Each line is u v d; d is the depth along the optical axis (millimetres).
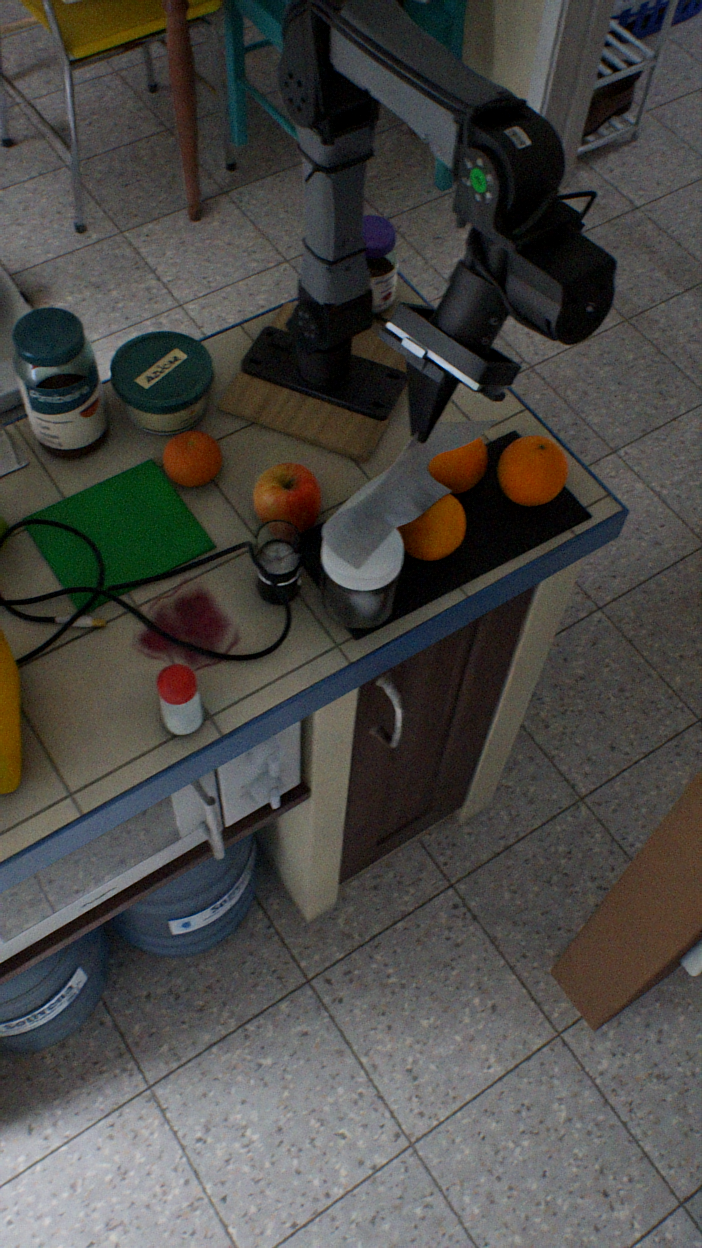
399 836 1859
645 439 2529
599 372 2630
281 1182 1721
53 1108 1760
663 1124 1789
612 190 2974
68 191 2870
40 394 1163
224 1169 1727
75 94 3078
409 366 944
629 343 2683
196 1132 1752
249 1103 1777
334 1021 1847
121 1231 1678
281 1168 1731
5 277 1433
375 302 1361
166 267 2743
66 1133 1743
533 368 2626
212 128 3029
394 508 1131
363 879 1973
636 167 3028
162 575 1173
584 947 1715
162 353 1263
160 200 2869
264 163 2964
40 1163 1720
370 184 2940
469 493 1253
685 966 1587
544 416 2551
